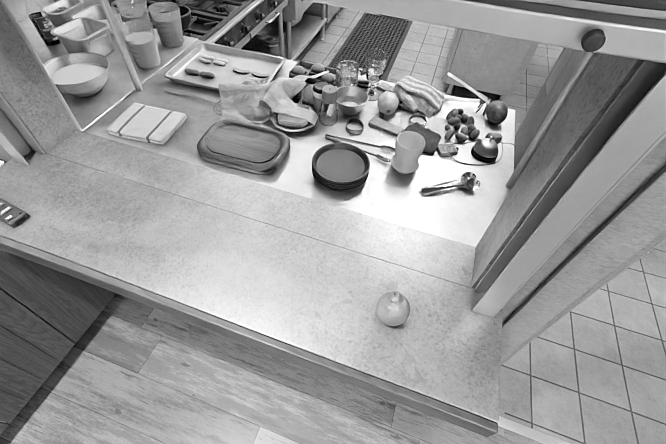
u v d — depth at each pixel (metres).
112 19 1.165
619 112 0.459
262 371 1.607
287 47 2.866
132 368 1.594
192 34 1.951
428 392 0.685
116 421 1.465
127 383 1.555
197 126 1.239
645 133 0.417
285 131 1.240
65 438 1.425
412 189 1.090
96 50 1.452
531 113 1.482
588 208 0.511
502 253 0.708
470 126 1.249
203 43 1.554
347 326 0.761
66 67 1.342
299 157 1.160
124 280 0.808
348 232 0.915
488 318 0.784
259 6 2.190
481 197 1.080
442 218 1.023
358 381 0.701
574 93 0.564
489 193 1.091
